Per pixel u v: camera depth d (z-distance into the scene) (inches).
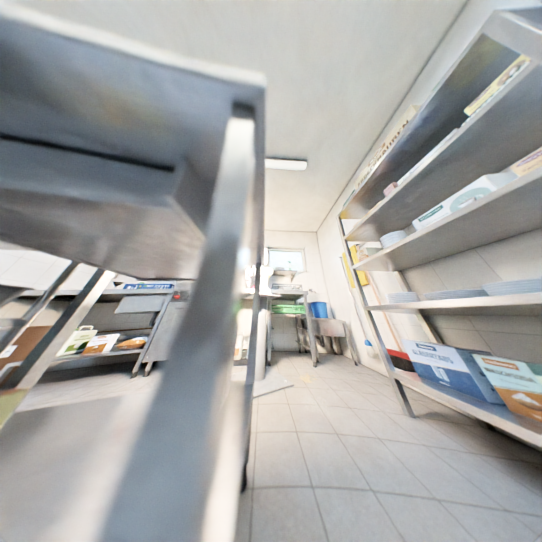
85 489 11.00
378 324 59.87
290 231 126.00
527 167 23.35
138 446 2.97
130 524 2.68
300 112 60.22
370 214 44.47
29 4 49.21
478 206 25.25
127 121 10.79
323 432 27.13
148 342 59.02
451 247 36.52
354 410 34.05
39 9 49.56
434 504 19.78
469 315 37.35
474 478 23.84
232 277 4.44
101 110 10.52
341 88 56.07
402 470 22.90
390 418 33.31
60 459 13.53
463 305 25.98
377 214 44.14
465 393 30.09
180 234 14.47
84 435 15.73
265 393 37.17
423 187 37.01
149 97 9.69
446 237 32.64
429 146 41.22
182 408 3.15
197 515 2.90
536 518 20.52
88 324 85.09
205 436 3.03
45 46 8.81
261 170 12.62
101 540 2.63
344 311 81.10
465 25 46.11
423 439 29.17
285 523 16.65
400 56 52.18
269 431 26.61
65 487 11.34
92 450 13.86
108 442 14.42
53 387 55.68
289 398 35.98
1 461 14.29
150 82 9.21
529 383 24.88
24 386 22.49
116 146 12.18
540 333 30.68
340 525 16.84
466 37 45.38
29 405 44.83
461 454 27.52
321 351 84.16
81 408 20.59
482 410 25.14
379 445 26.20
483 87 33.59
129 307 67.64
